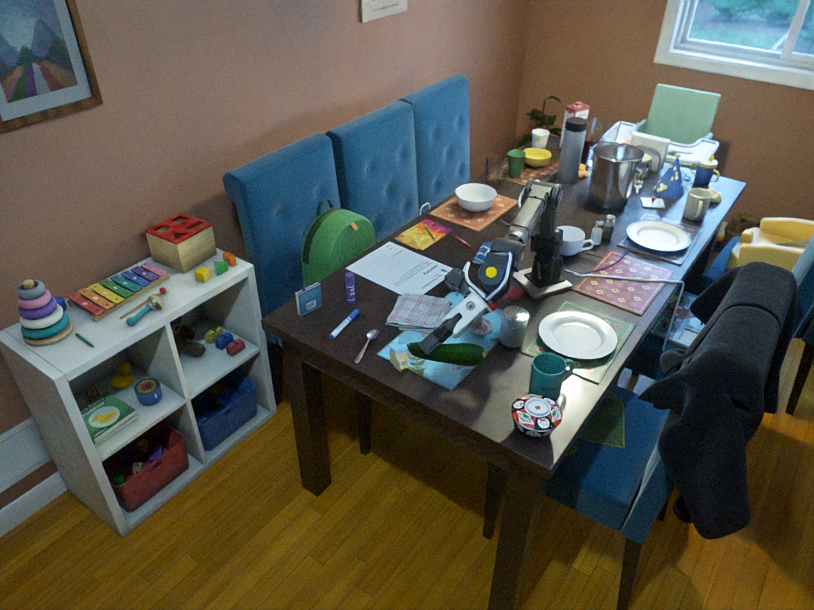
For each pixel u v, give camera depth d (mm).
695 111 3056
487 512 2008
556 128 3814
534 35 3810
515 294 1909
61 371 1688
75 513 2147
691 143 3117
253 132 2356
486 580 1967
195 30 2011
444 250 2111
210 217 2332
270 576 1970
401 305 1831
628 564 1754
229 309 2300
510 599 1785
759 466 2340
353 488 2242
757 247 2395
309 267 2128
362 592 1931
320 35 2458
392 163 2522
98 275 2038
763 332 1348
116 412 1987
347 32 2574
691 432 1294
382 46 2783
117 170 1963
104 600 1903
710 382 1276
